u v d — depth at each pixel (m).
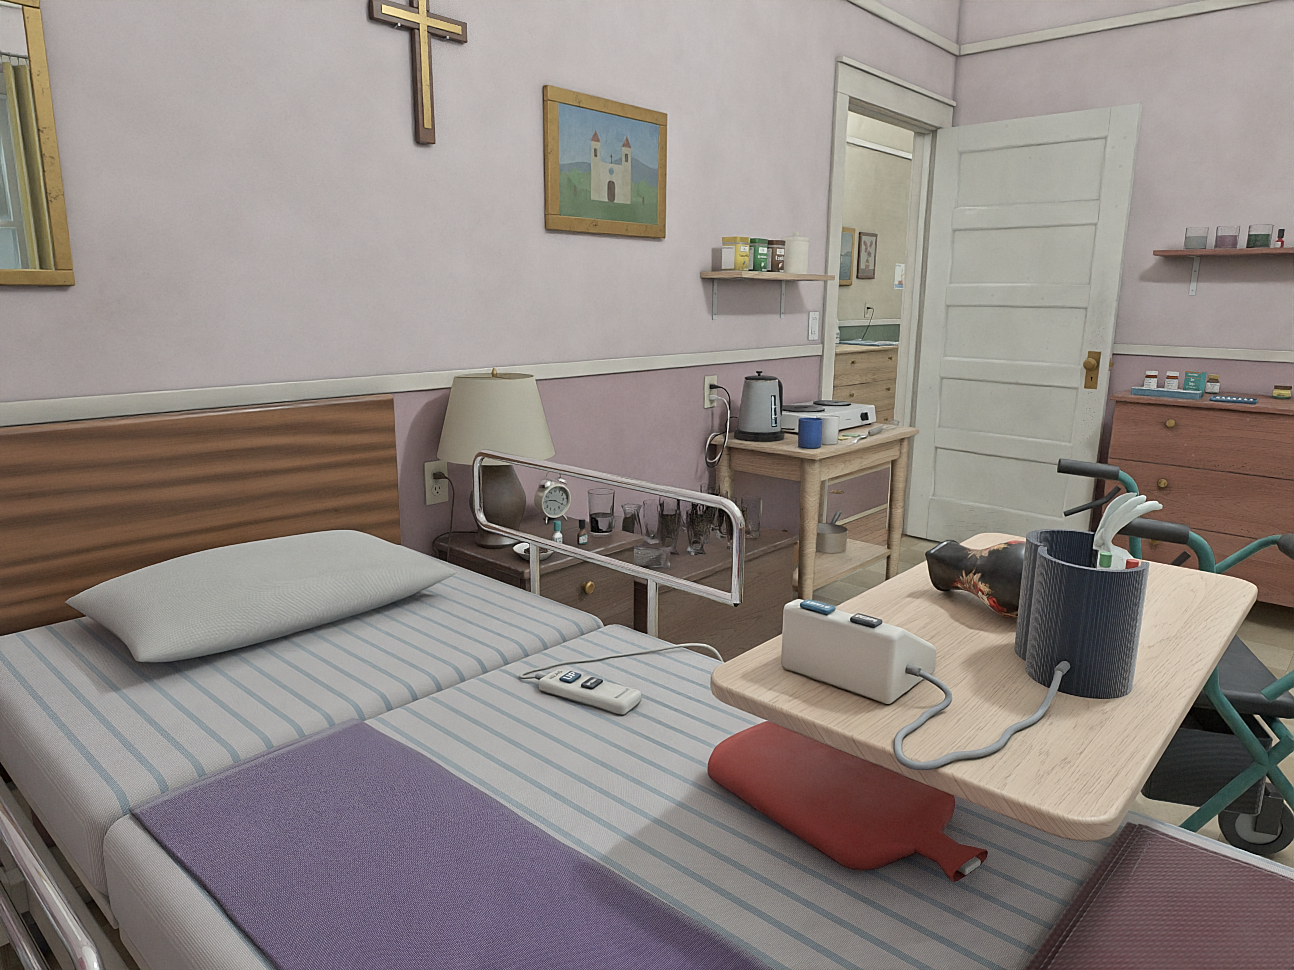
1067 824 0.671
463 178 2.203
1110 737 0.793
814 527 2.912
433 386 2.217
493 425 2.071
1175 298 3.698
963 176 4.063
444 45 2.107
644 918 0.840
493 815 1.003
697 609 2.521
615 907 0.855
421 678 1.375
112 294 1.658
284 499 1.918
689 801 1.048
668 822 1.006
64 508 1.603
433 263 2.174
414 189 2.104
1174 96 3.592
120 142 1.631
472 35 2.161
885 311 7.394
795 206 3.329
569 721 1.240
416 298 2.153
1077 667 0.869
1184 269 3.660
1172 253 3.510
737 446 3.014
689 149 2.827
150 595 1.429
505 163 2.293
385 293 2.088
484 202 2.261
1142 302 3.783
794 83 3.206
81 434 1.606
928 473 4.391
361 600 1.578
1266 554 3.233
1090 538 0.976
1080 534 0.981
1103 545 1.258
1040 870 0.929
